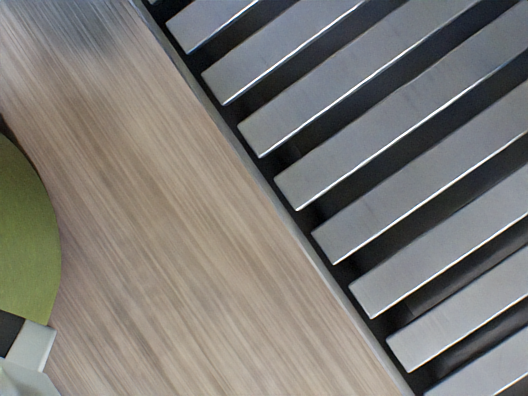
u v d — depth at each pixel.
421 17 0.191
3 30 0.243
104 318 0.239
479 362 0.191
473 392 0.191
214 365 0.233
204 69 0.214
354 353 0.226
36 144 0.242
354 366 0.226
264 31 0.198
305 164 0.197
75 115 0.239
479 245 0.190
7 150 0.229
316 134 0.224
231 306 0.232
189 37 0.202
